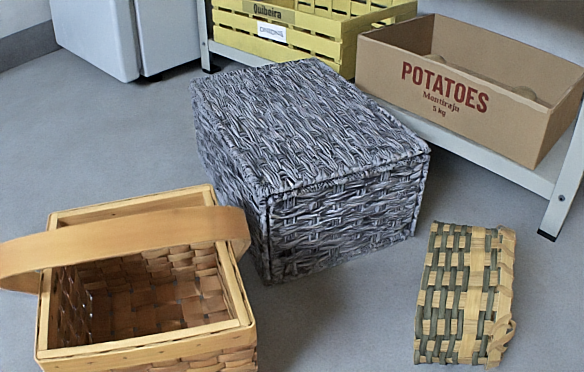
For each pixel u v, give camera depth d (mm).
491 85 652
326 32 850
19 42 1326
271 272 598
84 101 1091
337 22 820
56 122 1007
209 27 1156
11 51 1318
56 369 347
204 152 812
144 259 581
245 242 350
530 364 485
